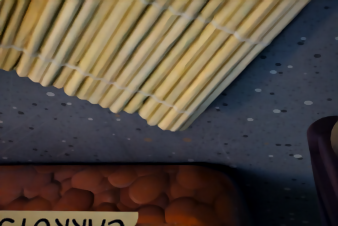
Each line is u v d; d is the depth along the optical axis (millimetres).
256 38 269
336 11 270
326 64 298
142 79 300
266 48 293
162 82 303
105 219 369
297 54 294
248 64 303
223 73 289
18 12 276
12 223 378
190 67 290
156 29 274
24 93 340
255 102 327
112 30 277
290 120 337
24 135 375
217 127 349
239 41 271
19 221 378
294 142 354
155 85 305
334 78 306
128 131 361
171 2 261
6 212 382
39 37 287
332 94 316
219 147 366
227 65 285
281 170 380
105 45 286
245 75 310
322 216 77
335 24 276
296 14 258
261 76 309
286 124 340
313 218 426
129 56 290
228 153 370
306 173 380
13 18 279
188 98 304
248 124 344
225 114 338
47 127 366
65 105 346
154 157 382
